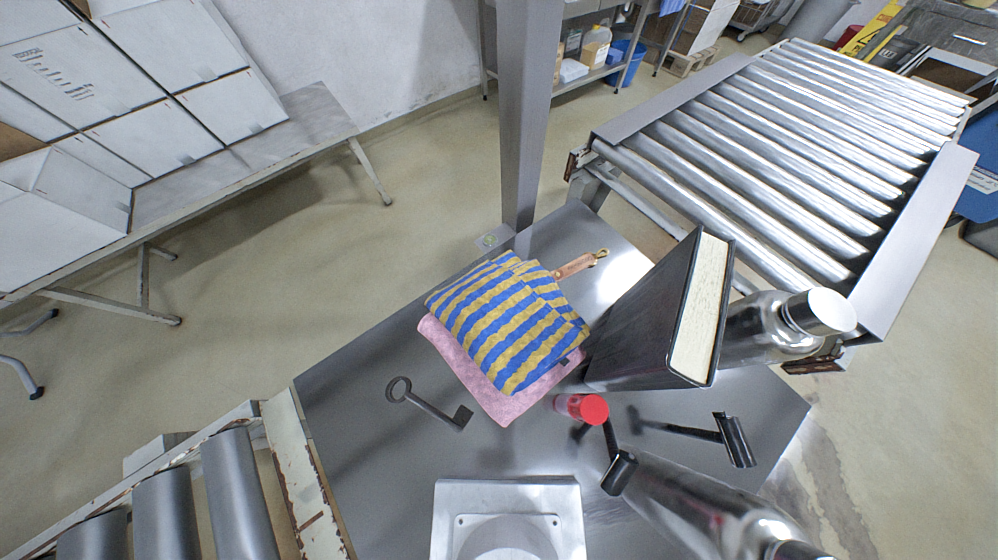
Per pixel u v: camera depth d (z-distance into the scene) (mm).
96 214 707
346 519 291
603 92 1987
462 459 322
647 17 2067
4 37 535
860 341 315
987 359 947
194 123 867
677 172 477
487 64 1814
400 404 355
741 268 1200
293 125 1032
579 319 387
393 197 1476
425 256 1277
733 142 489
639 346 230
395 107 1658
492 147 1664
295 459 323
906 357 968
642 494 246
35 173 617
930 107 608
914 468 788
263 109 975
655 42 1962
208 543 753
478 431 337
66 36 588
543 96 305
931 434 833
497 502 286
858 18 2142
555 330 352
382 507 297
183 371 1026
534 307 373
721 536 153
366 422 344
